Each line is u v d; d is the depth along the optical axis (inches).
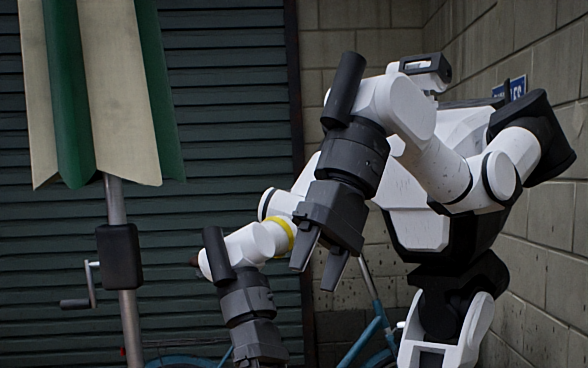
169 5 151.13
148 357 172.16
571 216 75.03
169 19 151.88
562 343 79.93
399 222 57.65
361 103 35.67
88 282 59.75
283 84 157.86
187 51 154.67
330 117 34.81
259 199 163.72
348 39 153.84
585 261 72.40
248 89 157.75
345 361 115.72
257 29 154.49
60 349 170.23
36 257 164.45
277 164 161.85
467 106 57.12
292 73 153.24
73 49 50.70
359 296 169.91
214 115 157.92
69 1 50.14
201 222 164.19
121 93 52.44
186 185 161.65
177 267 167.50
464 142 51.76
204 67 155.42
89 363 171.84
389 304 171.02
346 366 115.89
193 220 163.93
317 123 158.18
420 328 64.72
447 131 52.05
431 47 145.36
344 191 35.09
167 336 171.06
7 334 168.06
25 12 52.26
